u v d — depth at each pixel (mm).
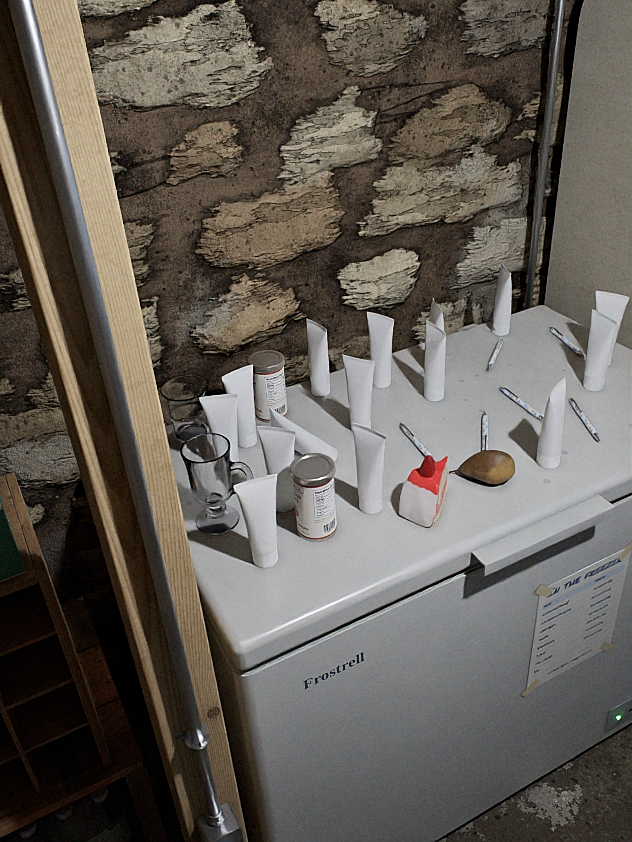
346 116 1534
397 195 1684
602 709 1707
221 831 1148
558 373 1572
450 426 1439
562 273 1890
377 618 1162
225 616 1087
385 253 1755
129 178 1415
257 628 1065
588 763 1784
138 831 1615
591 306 1837
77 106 628
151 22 1317
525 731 1579
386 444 1404
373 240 1732
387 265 1759
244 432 1401
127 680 1993
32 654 1301
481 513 1233
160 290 1547
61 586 1777
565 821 1679
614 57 1573
